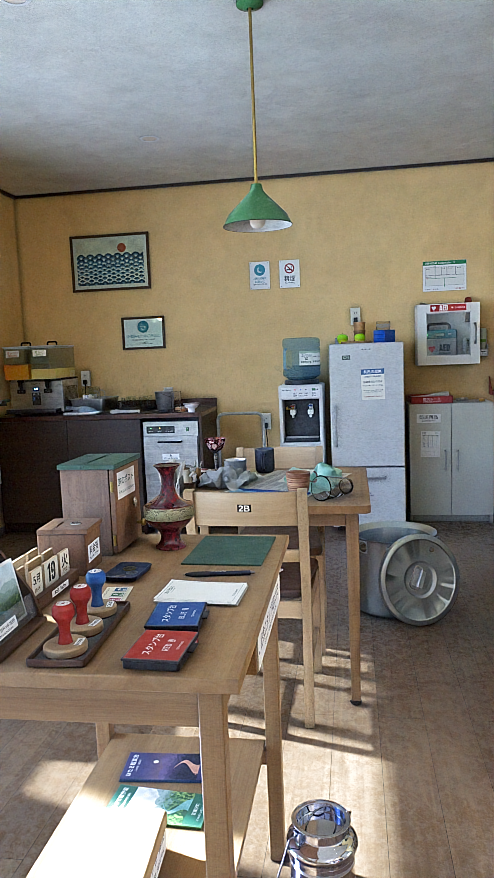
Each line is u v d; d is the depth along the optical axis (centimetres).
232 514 222.8
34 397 511.0
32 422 493.2
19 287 543.2
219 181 510.3
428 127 408.4
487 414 474.6
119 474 155.2
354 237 502.8
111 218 527.9
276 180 506.3
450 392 505.6
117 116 368.8
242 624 112.3
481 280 493.2
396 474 461.3
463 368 502.2
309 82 332.7
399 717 234.5
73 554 140.6
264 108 365.6
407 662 275.2
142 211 523.7
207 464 491.2
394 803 190.3
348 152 453.5
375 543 317.8
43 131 388.0
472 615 320.3
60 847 123.5
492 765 205.7
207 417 494.6
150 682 95.2
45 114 361.4
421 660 276.4
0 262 514.5
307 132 408.6
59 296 541.4
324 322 513.2
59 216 533.8
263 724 233.5
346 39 288.2
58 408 503.2
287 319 517.0
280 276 513.6
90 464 152.5
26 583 116.9
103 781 155.5
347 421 462.1
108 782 155.0
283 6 258.6
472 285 494.5
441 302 499.1
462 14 270.5
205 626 112.0
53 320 544.4
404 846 173.8
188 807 144.2
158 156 445.2
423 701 244.4
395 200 495.5
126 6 253.9
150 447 482.1
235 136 410.7
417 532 343.5
